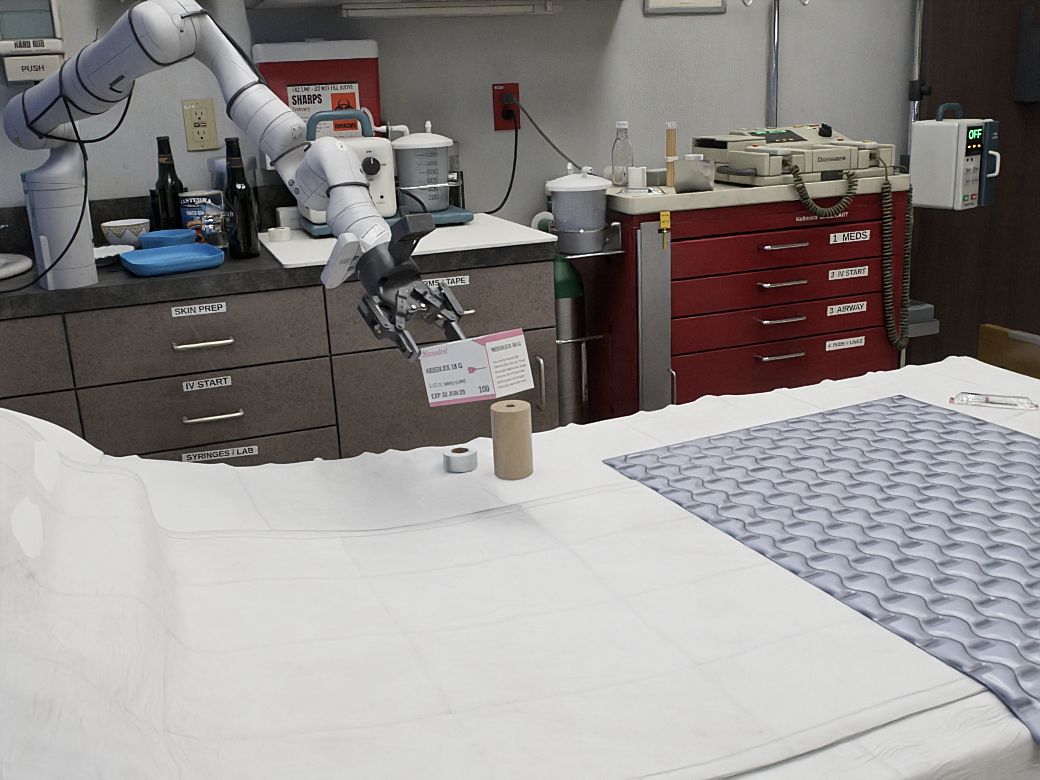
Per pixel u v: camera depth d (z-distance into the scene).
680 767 0.810
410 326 2.014
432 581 1.124
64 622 0.817
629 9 2.646
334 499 1.403
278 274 1.897
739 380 2.374
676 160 2.215
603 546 1.213
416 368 2.040
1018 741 0.858
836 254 2.378
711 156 2.496
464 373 1.257
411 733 0.829
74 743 0.681
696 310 2.287
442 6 2.398
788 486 1.360
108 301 1.807
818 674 0.933
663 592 1.096
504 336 1.249
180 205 2.174
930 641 0.977
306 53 2.281
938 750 0.836
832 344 2.439
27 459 1.009
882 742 0.843
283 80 2.282
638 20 2.661
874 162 2.406
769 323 2.322
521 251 2.050
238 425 1.947
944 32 2.792
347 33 2.423
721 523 1.259
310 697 0.861
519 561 1.181
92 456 1.234
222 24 2.324
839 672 0.935
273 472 1.457
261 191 2.428
